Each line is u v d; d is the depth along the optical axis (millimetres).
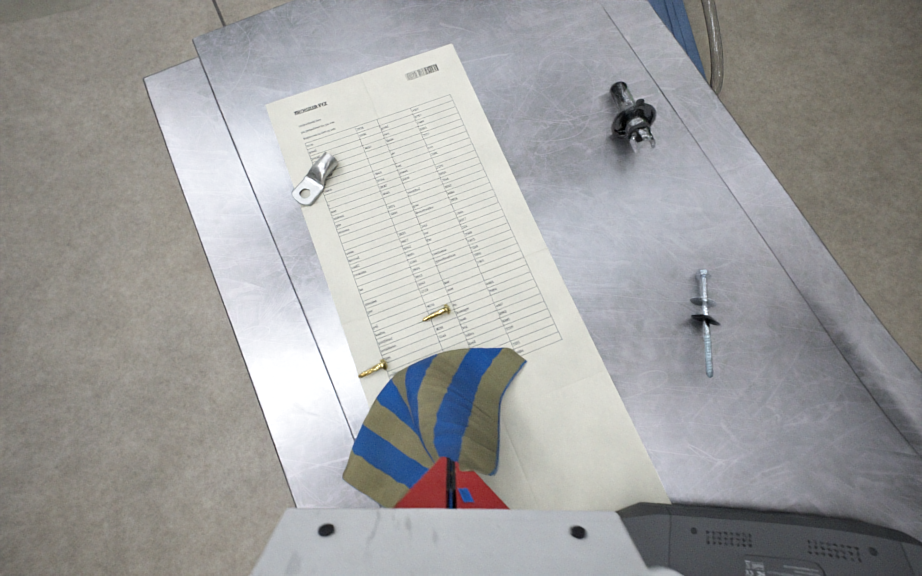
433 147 511
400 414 428
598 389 444
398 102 526
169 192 1444
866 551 374
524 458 428
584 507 418
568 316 462
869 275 1368
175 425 1267
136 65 1564
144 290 1364
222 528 1202
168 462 1243
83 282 1371
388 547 186
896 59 1554
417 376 396
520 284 471
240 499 1219
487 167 505
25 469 1241
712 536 379
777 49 1571
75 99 1531
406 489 420
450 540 191
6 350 1321
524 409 439
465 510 209
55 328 1337
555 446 431
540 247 481
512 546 188
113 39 1591
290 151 510
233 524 1204
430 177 502
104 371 1305
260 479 1232
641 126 476
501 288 470
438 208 493
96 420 1271
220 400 1284
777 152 1471
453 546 188
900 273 1369
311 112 523
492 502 239
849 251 1387
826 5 1614
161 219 1421
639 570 177
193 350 1319
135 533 1200
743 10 1613
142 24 1607
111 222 1419
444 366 415
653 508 388
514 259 477
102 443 1256
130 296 1360
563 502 419
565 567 178
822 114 1506
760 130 1492
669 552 374
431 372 398
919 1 1605
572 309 464
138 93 1536
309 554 182
